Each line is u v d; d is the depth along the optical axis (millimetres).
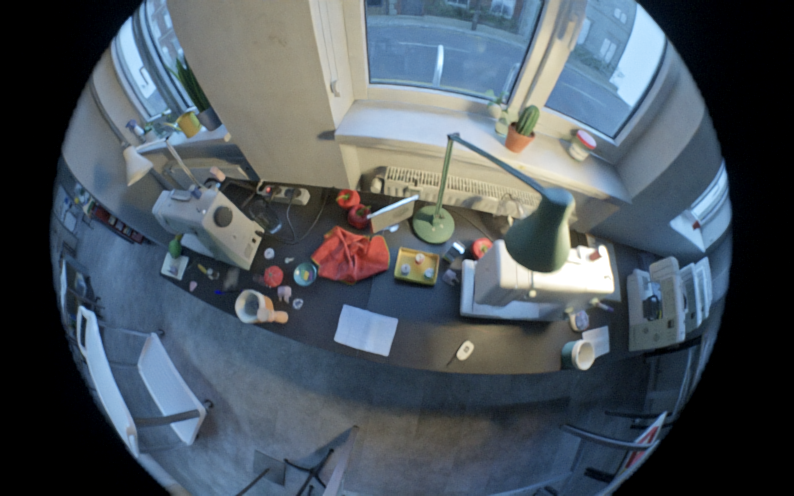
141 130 654
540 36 333
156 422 354
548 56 364
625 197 507
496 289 384
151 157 870
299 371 1109
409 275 660
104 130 396
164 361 864
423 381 1100
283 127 604
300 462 800
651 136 352
